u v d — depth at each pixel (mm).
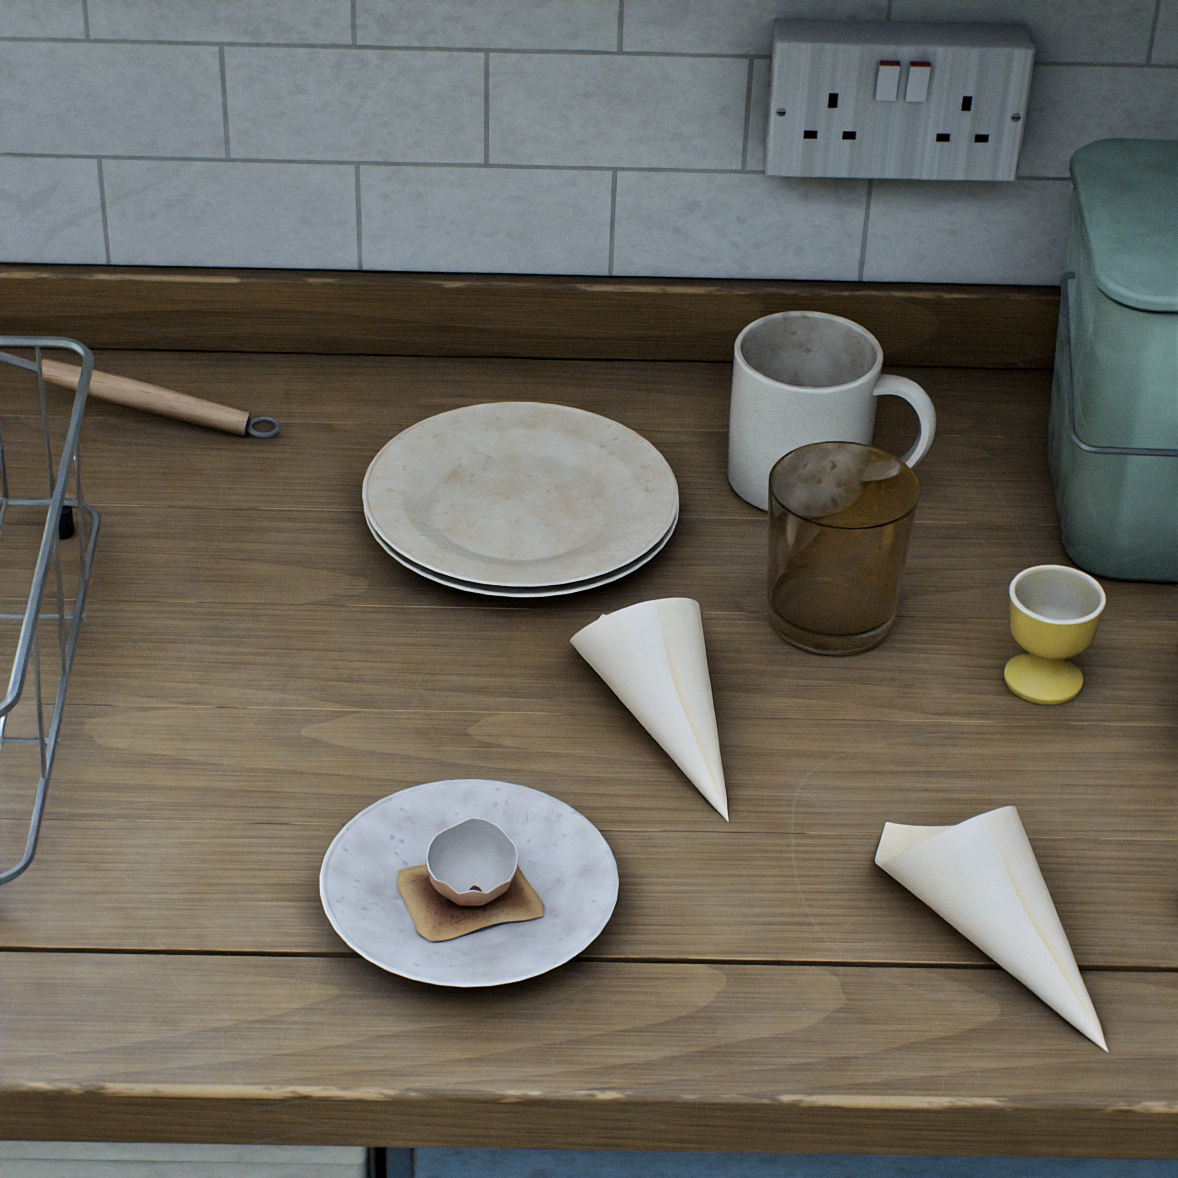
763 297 1694
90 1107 1247
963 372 1726
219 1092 1243
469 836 1331
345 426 1660
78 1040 1263
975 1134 1260
